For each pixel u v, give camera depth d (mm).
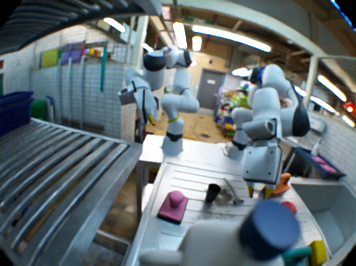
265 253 53
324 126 925
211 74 5505
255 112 341
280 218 67
